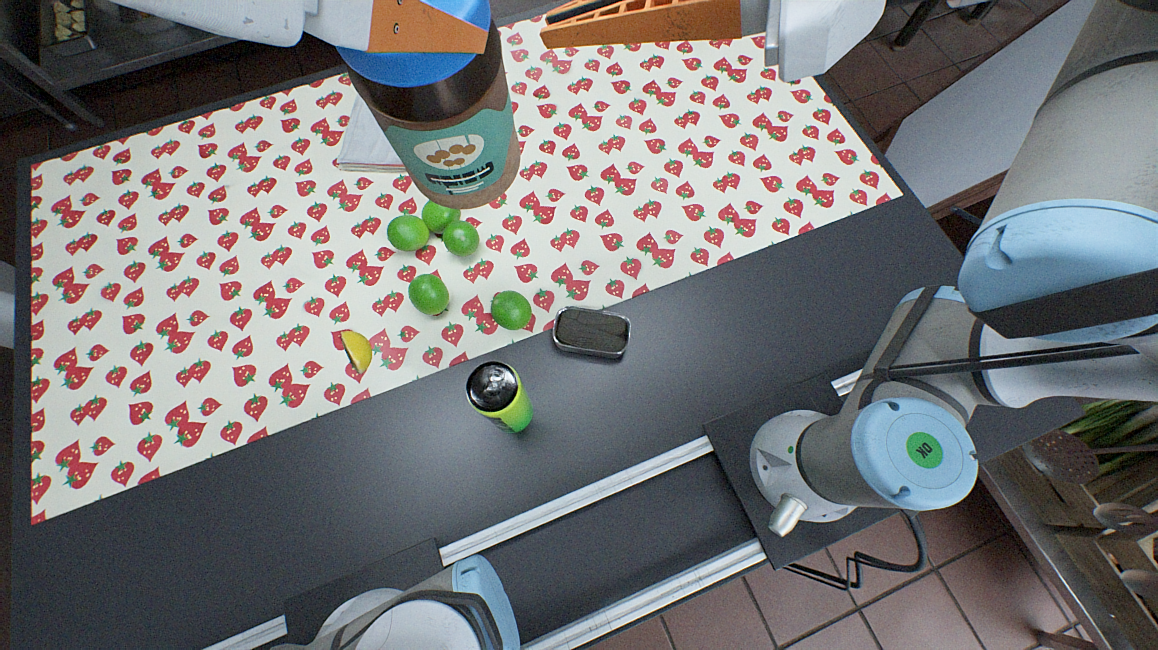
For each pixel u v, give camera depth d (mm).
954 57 1868
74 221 711
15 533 563
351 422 604
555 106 777
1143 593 869
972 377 377
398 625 300
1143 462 1133
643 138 752
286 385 619
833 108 768
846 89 1817
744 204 706
